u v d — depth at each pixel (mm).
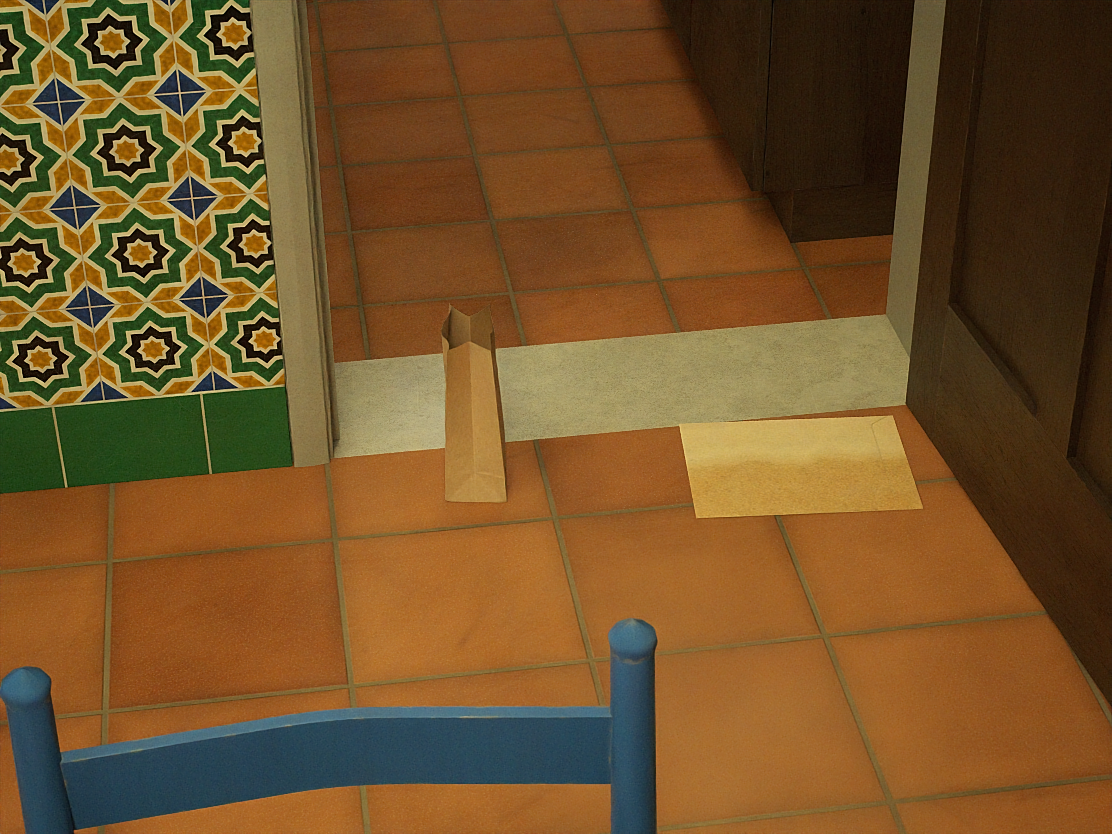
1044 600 2748
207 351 2916
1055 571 2702
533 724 1321
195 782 1321
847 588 2803
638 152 3824
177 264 2835
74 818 1315
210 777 1322
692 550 2873
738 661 2686
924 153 3087
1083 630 2645
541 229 3598
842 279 3453
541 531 2911
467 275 3475
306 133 2768
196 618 2766
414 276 3474
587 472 3022
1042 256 2641
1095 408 2556
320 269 2933
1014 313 2748
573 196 3692
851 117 3433
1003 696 2628
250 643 2724
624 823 1344
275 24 2664
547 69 4111
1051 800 2480
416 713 1322
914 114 3117
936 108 2869
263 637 2733
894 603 2777
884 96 3421
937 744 2559
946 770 2522
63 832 1303
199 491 2994
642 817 1341
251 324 2903
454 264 3505
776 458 3042
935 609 2766
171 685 2659
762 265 3492
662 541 2890
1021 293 2718
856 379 3212
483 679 2663
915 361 3077
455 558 2864
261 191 2794
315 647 2716
